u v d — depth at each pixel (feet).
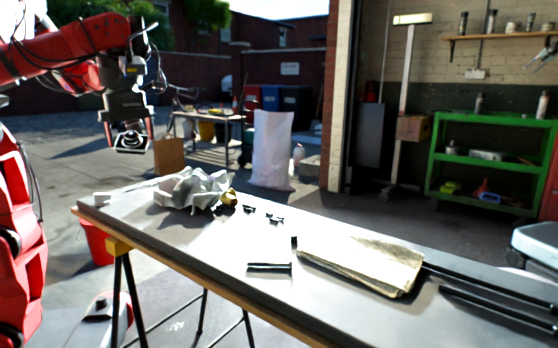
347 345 1.650
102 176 12.211
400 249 2.308
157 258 2.544
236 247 2.475
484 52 9.128
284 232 2.729
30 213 3.475
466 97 9.601
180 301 5.506
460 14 9.284
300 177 12.442
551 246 5.964
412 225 8.547
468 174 9.973
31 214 3.487
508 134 9.174
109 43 2.252
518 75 8.783
